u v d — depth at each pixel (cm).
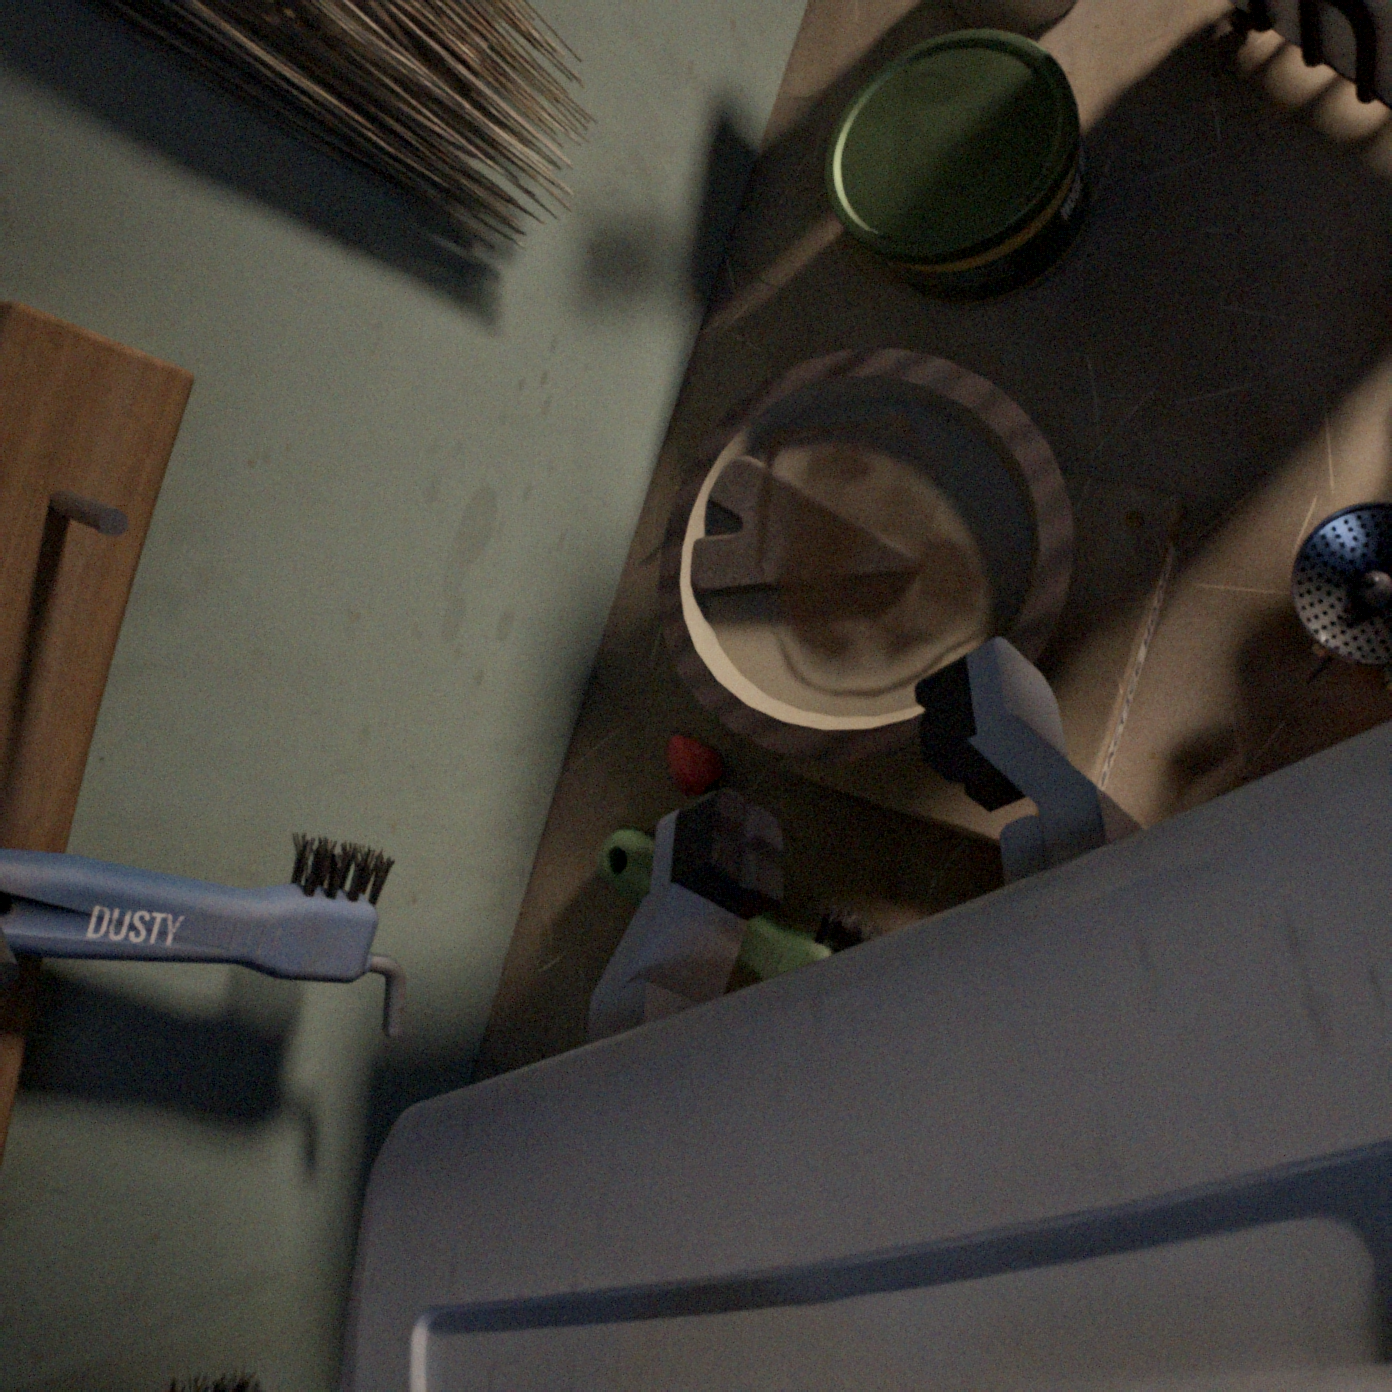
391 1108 49.8
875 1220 10.6
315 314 35.6
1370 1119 7.7
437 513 42.8
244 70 30.7
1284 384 38.4
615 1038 15.5
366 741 42.9
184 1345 42.4
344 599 40.2
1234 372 39.5
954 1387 9.2
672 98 46.5
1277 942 9.0
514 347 43.5
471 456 43.4
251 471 35.4
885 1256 10.5
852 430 30.1
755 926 45.1
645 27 43.8
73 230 28.2
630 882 48.5
